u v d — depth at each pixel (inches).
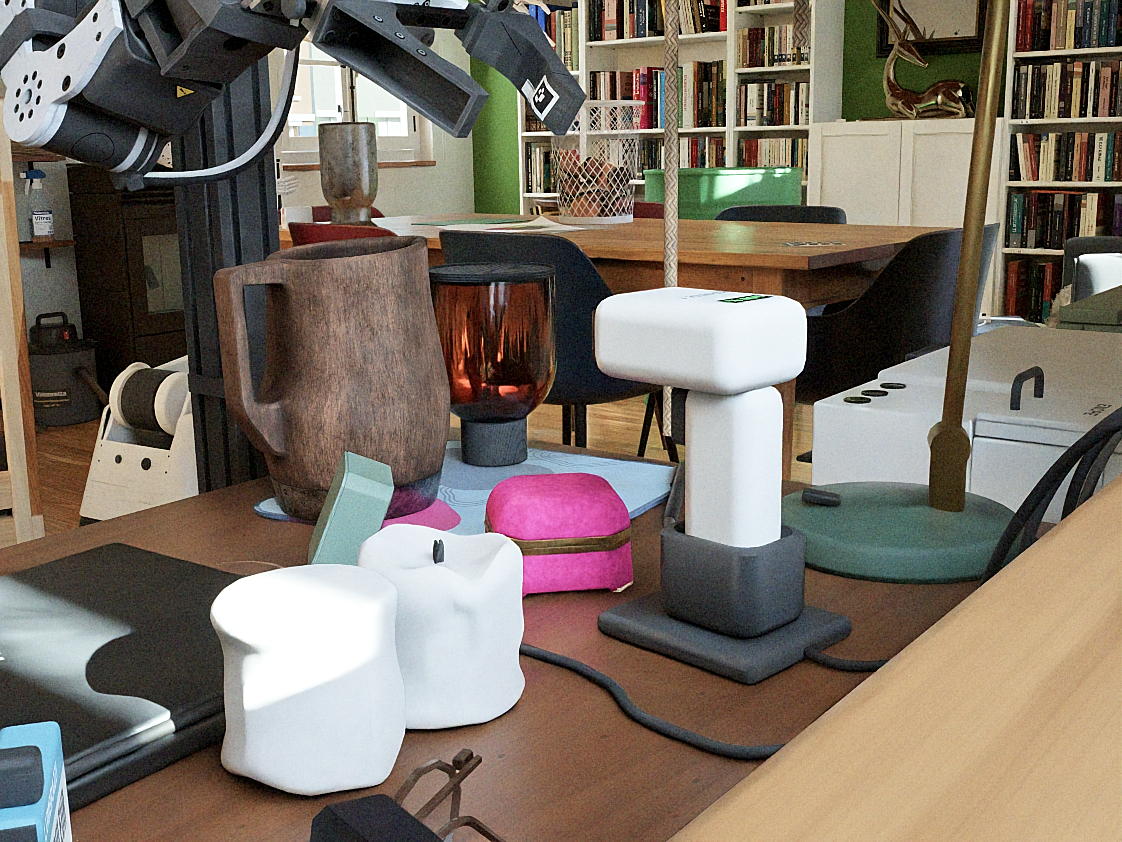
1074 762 5.11
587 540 27.08
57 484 150.88
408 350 31.98
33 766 14.83
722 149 220.94
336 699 18.49
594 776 19.49
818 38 206.30
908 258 102.45
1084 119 182.52
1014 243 192.73
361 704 18.71
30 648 22.64
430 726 20.88
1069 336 48.84
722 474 23.45
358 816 11.89
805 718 21.32
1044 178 188.51
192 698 20.44
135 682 21.10
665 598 24.53
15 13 32.29
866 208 204.41
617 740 20.66
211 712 20.45
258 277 30.75
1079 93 183.52
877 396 39.68
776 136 223.99
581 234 126.95
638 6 225.26
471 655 20.86
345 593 19.17
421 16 26.48
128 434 123.20
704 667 23.21
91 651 22.45
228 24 28.12
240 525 32.90
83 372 181.62
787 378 23.59
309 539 31.61
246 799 18.98
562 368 110.33
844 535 28.48
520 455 38.18
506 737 20.83
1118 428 17.53
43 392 181.62
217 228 40.83
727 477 23.37
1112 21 179.08
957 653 6.21
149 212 188.54
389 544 21.88
